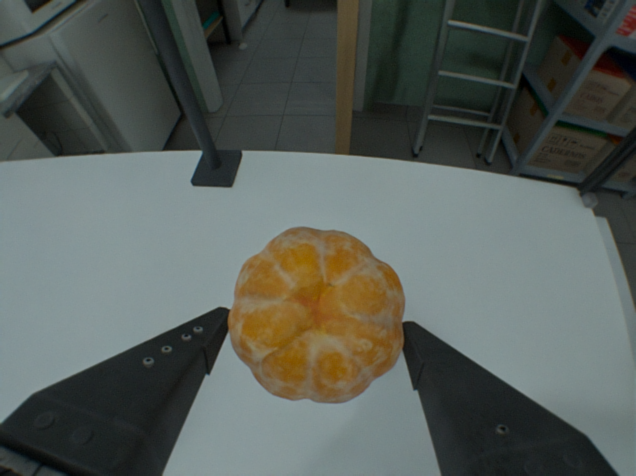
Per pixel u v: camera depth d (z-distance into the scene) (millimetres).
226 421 252
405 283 315
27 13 606
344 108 693
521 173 1352
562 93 861
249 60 1910
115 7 866
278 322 86
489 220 348
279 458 235
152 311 307
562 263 314
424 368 84
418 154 1411
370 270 97
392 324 94
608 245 325
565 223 342
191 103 287
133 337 292
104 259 339
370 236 343
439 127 1509
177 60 241
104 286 321
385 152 1419
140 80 1148
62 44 691
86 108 949
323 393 86
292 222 355
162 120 1396
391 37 1164
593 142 1028
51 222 374
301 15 2309
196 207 371
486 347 276
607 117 917
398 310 97
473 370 78
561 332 274
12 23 604
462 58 1193
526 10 908
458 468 51
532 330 279
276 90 1698
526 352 268
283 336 86
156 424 54
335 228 349
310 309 92
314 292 93
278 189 379
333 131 1498
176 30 1159
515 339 276
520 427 53
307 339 87
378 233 344
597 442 210
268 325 86
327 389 85
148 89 1223
